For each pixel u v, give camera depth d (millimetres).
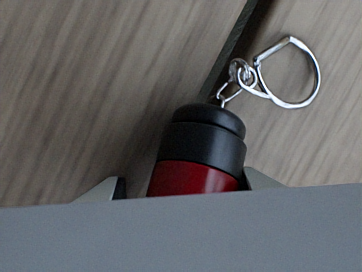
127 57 184
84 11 179
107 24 181
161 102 188
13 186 187
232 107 192
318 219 75
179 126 173
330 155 200
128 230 76
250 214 78
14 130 183
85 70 183
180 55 186
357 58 195
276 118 195
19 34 178
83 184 190
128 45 183
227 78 195
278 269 64
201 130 170
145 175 192
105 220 80
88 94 184
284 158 198
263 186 165
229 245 70
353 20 192
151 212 81
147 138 190
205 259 67
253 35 191
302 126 197
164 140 175
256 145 196
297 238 71
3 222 82
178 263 67
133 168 191
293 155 198
